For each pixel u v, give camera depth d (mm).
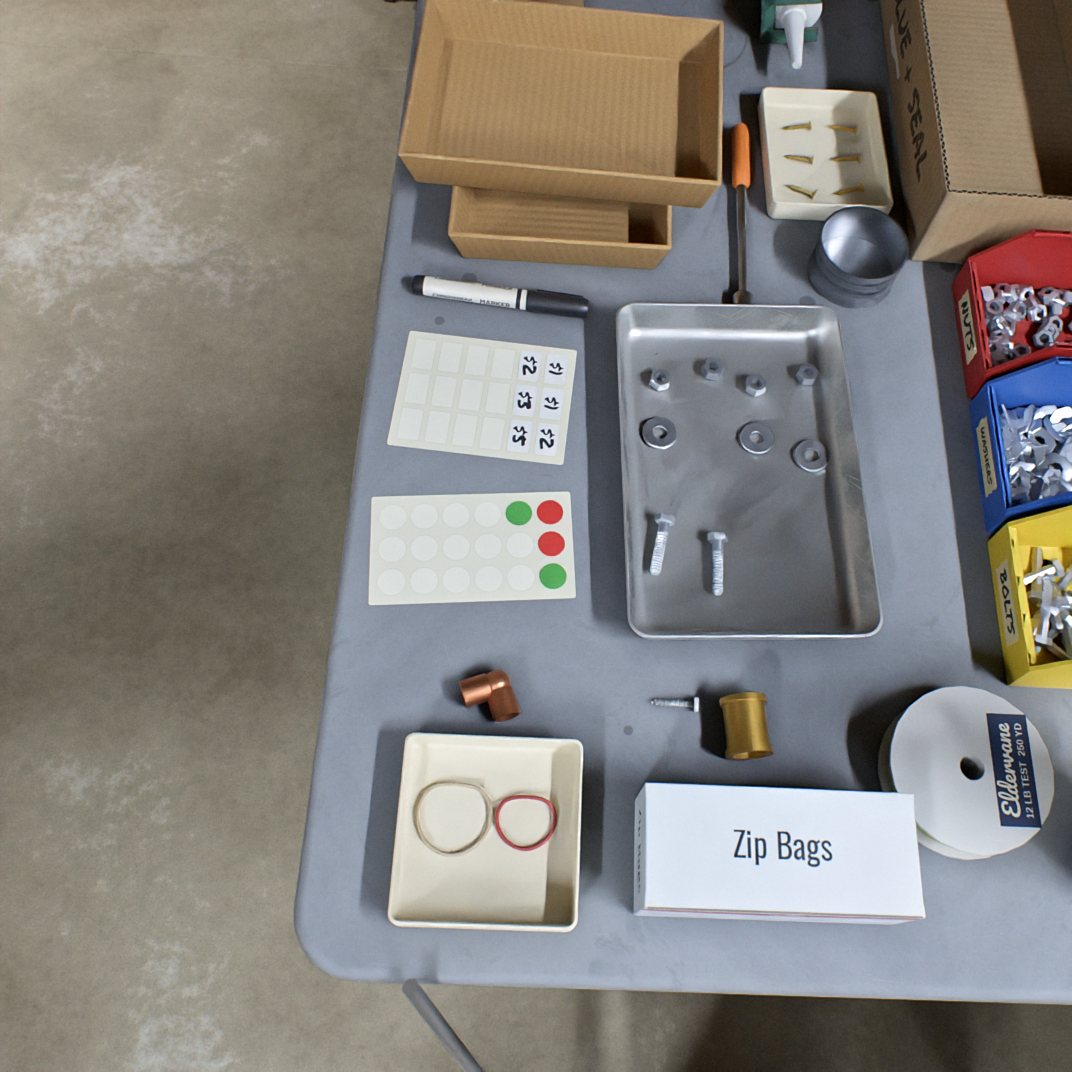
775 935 665
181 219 1765
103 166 1800
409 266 860
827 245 890
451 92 883
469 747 699
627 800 694
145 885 1335
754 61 980
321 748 697
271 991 1294
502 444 797
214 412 1619
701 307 827
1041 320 866
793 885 621
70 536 1521
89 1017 1270
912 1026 1322
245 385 1641
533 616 743
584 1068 1280
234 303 1702
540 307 837
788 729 720
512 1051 1283
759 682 733
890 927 671
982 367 814
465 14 891
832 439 812
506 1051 1283
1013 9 1023
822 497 793
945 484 807
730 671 735
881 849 633
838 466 801
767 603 756
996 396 818
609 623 744
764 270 880
